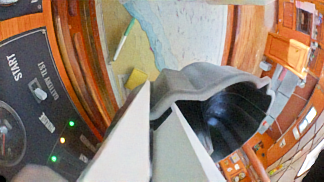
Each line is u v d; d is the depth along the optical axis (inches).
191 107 6.34
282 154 27.63
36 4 2.32
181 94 2.29
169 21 11.40
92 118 6.90
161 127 2.36
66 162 3.19
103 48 11.71
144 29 11.46
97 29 10.64
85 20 9.83
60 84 4.41
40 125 2.59
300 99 36.39
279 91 58.83
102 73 13.08
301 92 36.31
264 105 3.92
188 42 12.81
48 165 1.99
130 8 10.22
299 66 26.21
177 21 11.50
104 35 11.07
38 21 2.79
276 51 45.16
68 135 4.20
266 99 3.71
